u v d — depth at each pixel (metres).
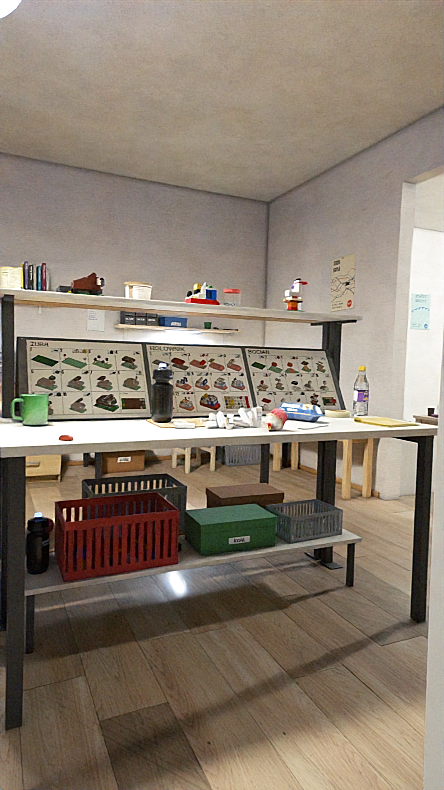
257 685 1.547
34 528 1.746
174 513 1.856
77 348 1.911
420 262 6.053
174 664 1.640
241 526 2.018
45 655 1.676
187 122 3.483
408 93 3.062
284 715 1.424
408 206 3.546
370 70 2.833
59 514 1.813
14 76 3.004
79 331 4.471
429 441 1.911
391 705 1.481
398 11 2.375
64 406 1.801
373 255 3.768
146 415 1.898
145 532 2.093
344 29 2.500
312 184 4.469
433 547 0.526
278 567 2.416
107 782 1.195
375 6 2.344
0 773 1.218
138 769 1.232
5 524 1.849
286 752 1.294
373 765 1.266
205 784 1.194
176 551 1.878
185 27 2.512
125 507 2.050
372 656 1.717
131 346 2.004
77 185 4.381
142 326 4.499
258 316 2.256
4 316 1.798
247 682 1.560
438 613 0.521
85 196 4.415
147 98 3.186
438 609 0.521
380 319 3.701
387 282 3.637
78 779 1.203
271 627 1.877
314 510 2.408
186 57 2.752
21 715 1.362
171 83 3.008
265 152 3.937
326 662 1.674
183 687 1.529
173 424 1.733
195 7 2.373
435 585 0.524
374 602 2.099
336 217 4.164
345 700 1.495
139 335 4.697
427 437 1.905
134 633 1.814
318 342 4.390
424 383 6.221
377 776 1.234
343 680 1.586
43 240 4.298
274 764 1.257
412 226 3.575
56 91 3.147
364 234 3.857
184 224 4.803
